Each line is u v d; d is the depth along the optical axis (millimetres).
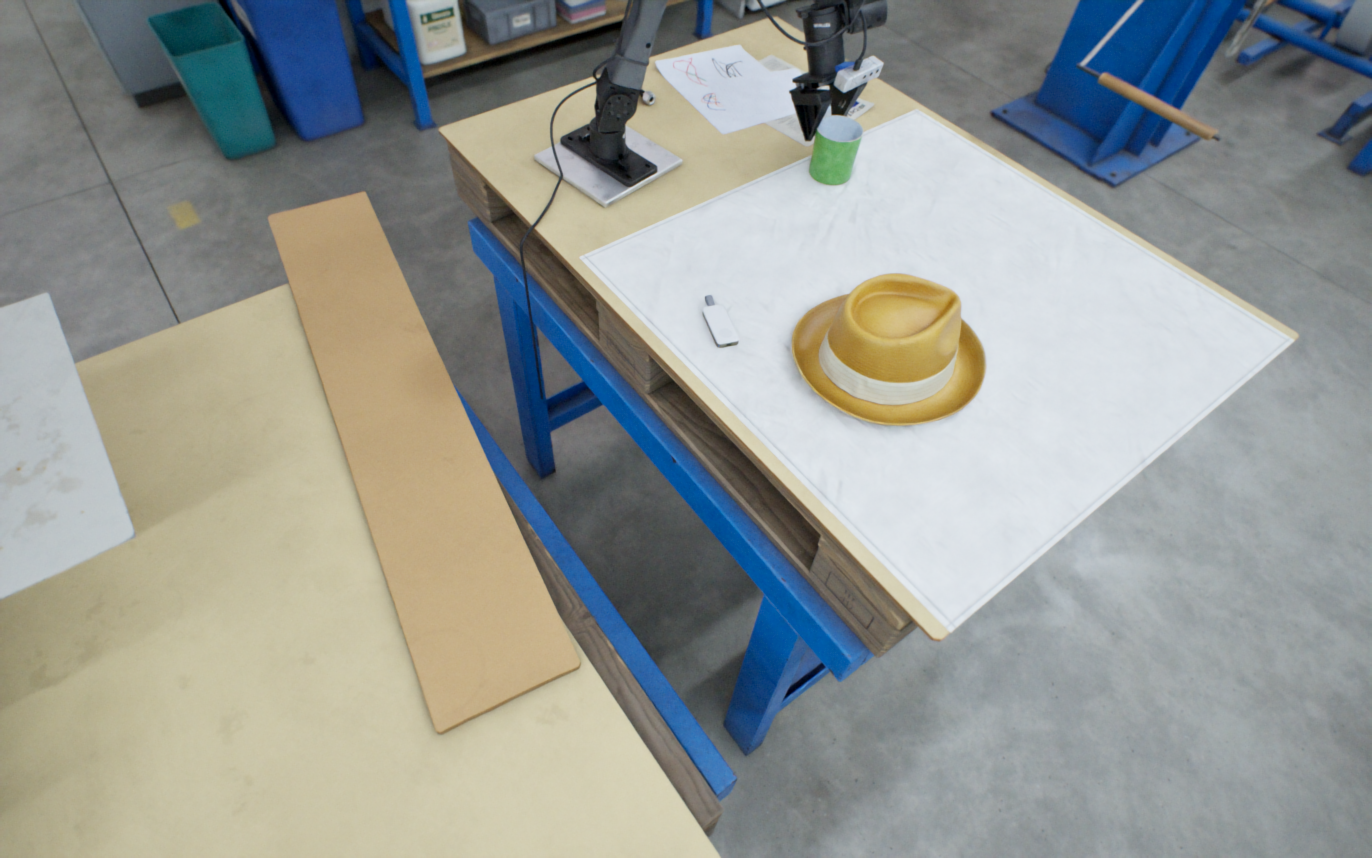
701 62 1652
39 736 973
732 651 1775
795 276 1250
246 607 1086
